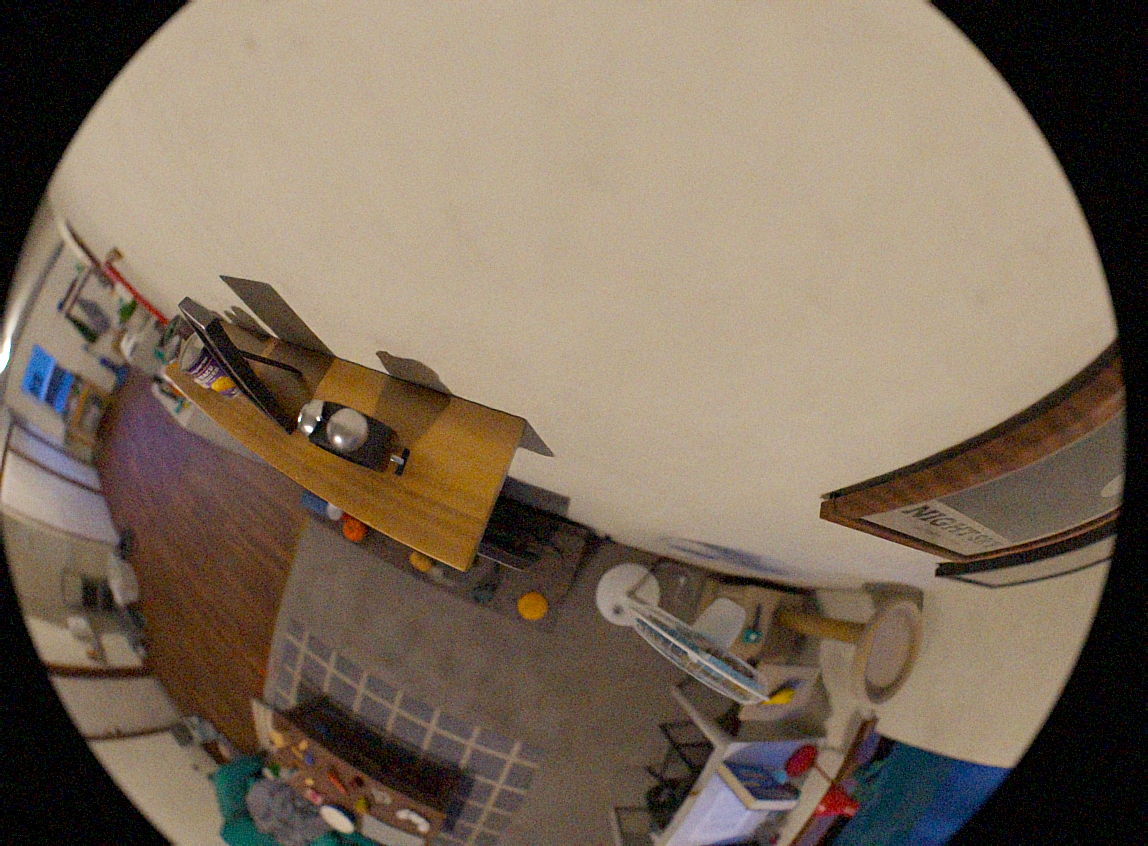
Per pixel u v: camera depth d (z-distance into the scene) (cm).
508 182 11.6
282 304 30.2
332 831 69.1
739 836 51.0
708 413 23.3
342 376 40.1
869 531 25.2
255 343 43.1
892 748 39.6
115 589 104.2
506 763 122.4
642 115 7.5
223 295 33.4
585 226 12.8
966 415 10.3
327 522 121.0
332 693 131.1
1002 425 8.4
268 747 99.2
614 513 79.2
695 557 120.4
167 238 19.8
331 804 71.2
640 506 61.6
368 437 28.3
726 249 11.2
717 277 12.7
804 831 36.6
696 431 26.5
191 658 119.9
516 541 90.4
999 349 6.0
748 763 66.9
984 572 21.7
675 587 158.3
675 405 24.0
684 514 56.1
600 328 19.1
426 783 104.4
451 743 125.9
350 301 25.2
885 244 7.2
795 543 50.8
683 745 111.3
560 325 20.1
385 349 33.0
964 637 35.5
